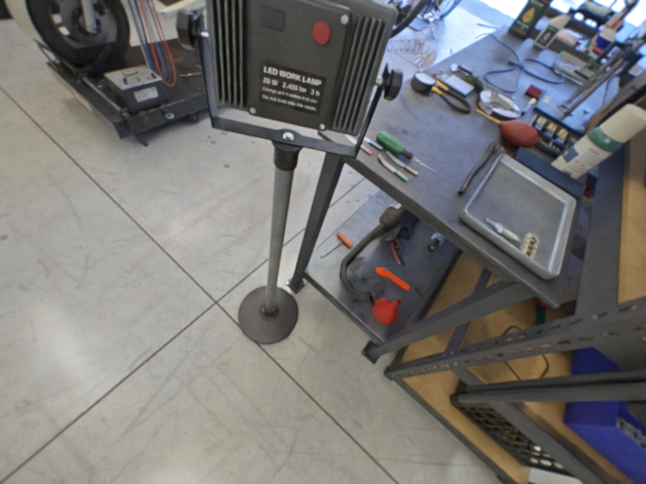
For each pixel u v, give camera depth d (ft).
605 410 2.058
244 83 0.978
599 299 1.484
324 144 1.308
